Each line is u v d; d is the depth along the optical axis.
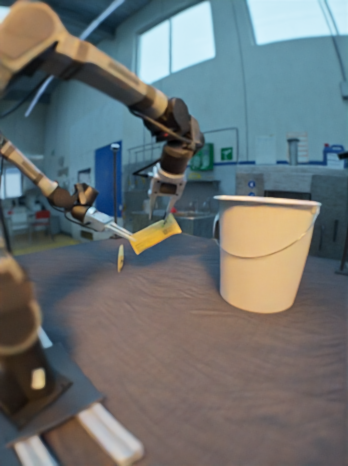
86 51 0.170
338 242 0.872
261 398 0.217
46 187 0.534
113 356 0.311
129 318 0.430
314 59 1.203
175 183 0.439
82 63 0.173
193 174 2.308
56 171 5.535
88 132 3.973
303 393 0.207
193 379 0.266
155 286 0.595
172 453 0.150
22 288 0.149
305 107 1.431
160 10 2.167
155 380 0.264
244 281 0.443
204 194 2.364
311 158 1.517
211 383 0.256
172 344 0.348
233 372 0.274
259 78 1.637
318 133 1.418
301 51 1.253
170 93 2.416
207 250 0.985
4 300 0.135
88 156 4.070
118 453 0.129
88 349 0.322
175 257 0.875
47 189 0.537
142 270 0.722
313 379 0.227
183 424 0.190
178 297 0.530
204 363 0.299
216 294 0.543
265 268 0.409
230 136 2.013
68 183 4.931
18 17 0.084
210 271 0.713
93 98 3.710
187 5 1.922
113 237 1.216
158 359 0.310
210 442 0.162
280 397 0.211
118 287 0.582
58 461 0.119
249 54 1.615
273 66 1.500
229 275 0.478
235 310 0.458
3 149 0.427
